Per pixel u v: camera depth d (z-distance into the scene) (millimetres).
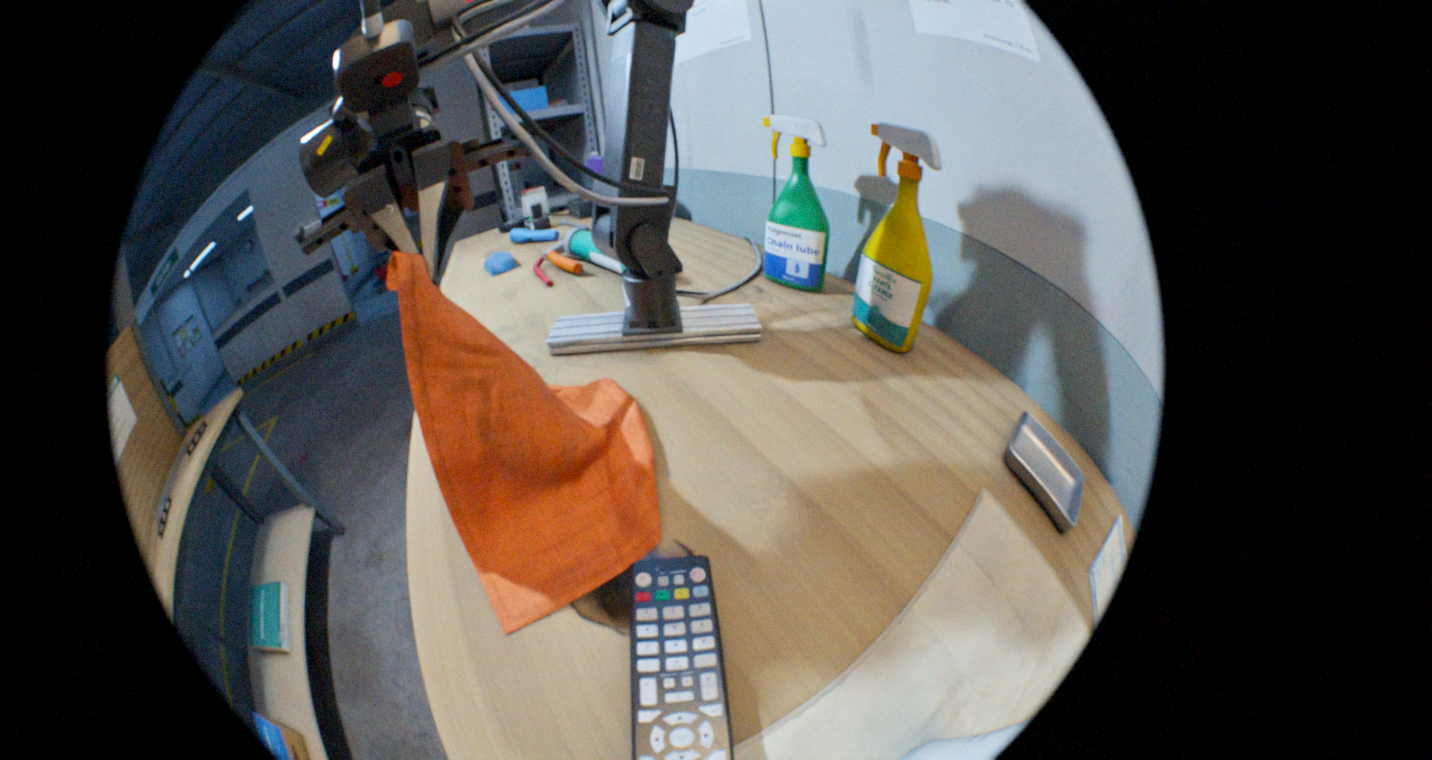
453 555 199
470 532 190
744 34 425
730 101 573
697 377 339
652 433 286
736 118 586
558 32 955
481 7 121
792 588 162
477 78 144
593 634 155
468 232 3299
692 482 241
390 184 138
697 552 195
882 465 218
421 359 138
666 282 347
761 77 466
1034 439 164
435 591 173
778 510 210
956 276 313
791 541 188
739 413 292
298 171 1830
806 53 350
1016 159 142
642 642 138
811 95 399
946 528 154
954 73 154
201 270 2314
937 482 188
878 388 288
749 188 658
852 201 442
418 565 189
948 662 74
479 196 3143
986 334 286
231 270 3454
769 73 447
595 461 258
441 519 225
